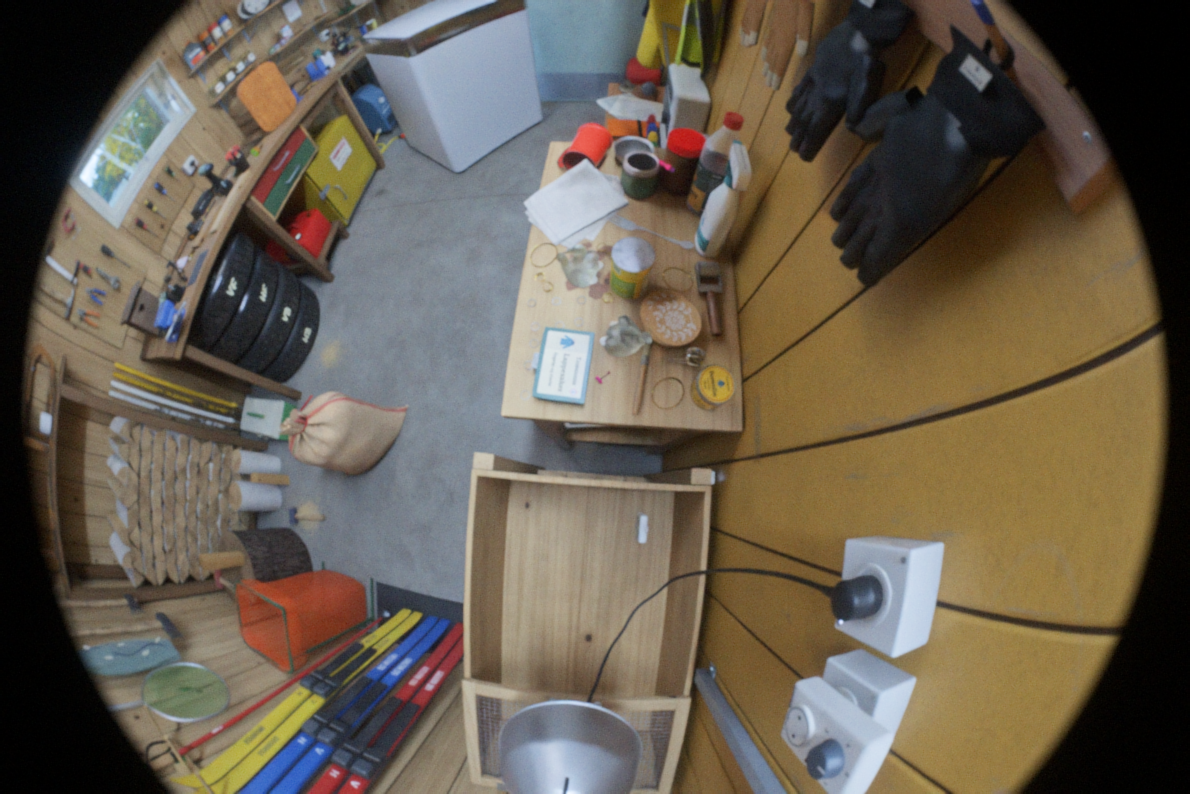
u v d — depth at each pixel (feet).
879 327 0.886
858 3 0.350
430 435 4.863
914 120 0.394
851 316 1.038
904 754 0.342
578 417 2.052
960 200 0.363
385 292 5.391
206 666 1.432
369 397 4.989
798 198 1.332
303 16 2.423
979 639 0.326
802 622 1.108
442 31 3.031
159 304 2.052
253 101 2.225
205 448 3.319
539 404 2.068
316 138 4.213
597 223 2.332
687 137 1.963
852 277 1.013
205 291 2.701
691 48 2.101
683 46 2.140
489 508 2.608
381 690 2.335
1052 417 0.266
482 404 4.959
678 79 2.488
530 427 4.888
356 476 4.721
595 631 2.947
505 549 3.117
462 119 4.863
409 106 4.526
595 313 2.190
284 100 2.786
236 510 3.597
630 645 2.912
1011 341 0.383
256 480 3.869
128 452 1.652
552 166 2.487
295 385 5.046
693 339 2.032
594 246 2.301
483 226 5.641
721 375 1.910
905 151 0.455
